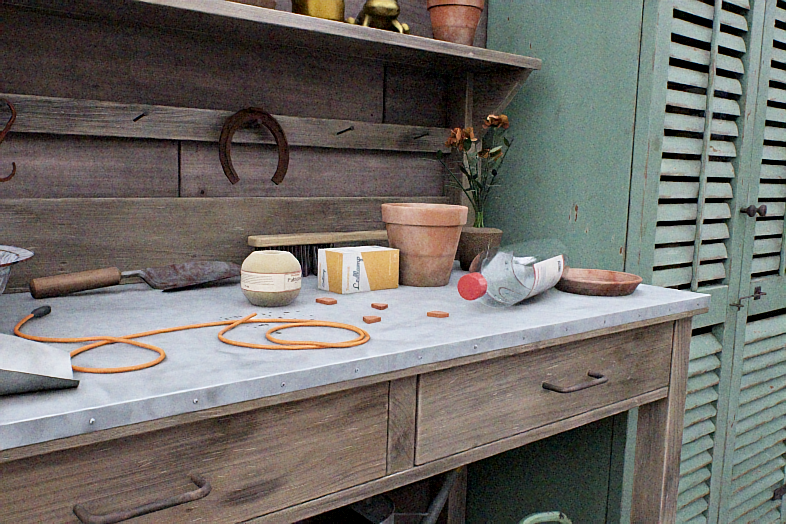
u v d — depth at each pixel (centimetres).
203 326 84.7
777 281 174.2
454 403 86.4
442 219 114.7
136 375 65.3
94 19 103.6
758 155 159.9
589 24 139.0
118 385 62.2
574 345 100.7
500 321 93.4
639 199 133.3
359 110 139.6
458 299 108.1
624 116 134.6
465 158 151.1
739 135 154.6
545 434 99.1
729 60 149.2
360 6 136.8
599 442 143.0
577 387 96.1
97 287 102.3
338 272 109.3
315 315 93.5
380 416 79.1
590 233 141.7
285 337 81.2
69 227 105.6
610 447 141.3
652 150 132.4
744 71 153.0
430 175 153.1
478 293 94.1
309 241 123.7
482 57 130.3
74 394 59.5
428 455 84.6
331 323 87.0
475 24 133.2
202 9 96.0
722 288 156.4
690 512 160.1
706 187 149.3
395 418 80.9
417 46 120.3
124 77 110.7
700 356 154.1
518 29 151.8
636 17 131.6
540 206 150.3
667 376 118.2
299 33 109.6
